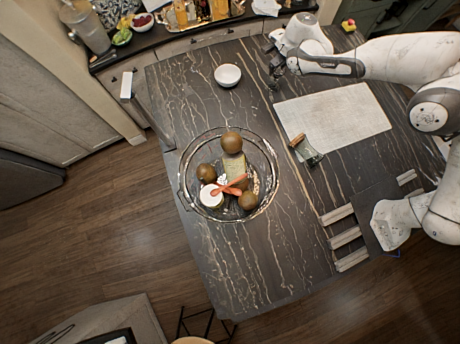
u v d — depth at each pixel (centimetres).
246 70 98.9
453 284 143.8
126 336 62.5
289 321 142.1
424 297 141.7
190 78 98.3
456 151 36.7
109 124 145.4
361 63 42.2
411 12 159.5
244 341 138.6
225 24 100.2
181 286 151.0
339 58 45.3
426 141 89.1
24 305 144.9
